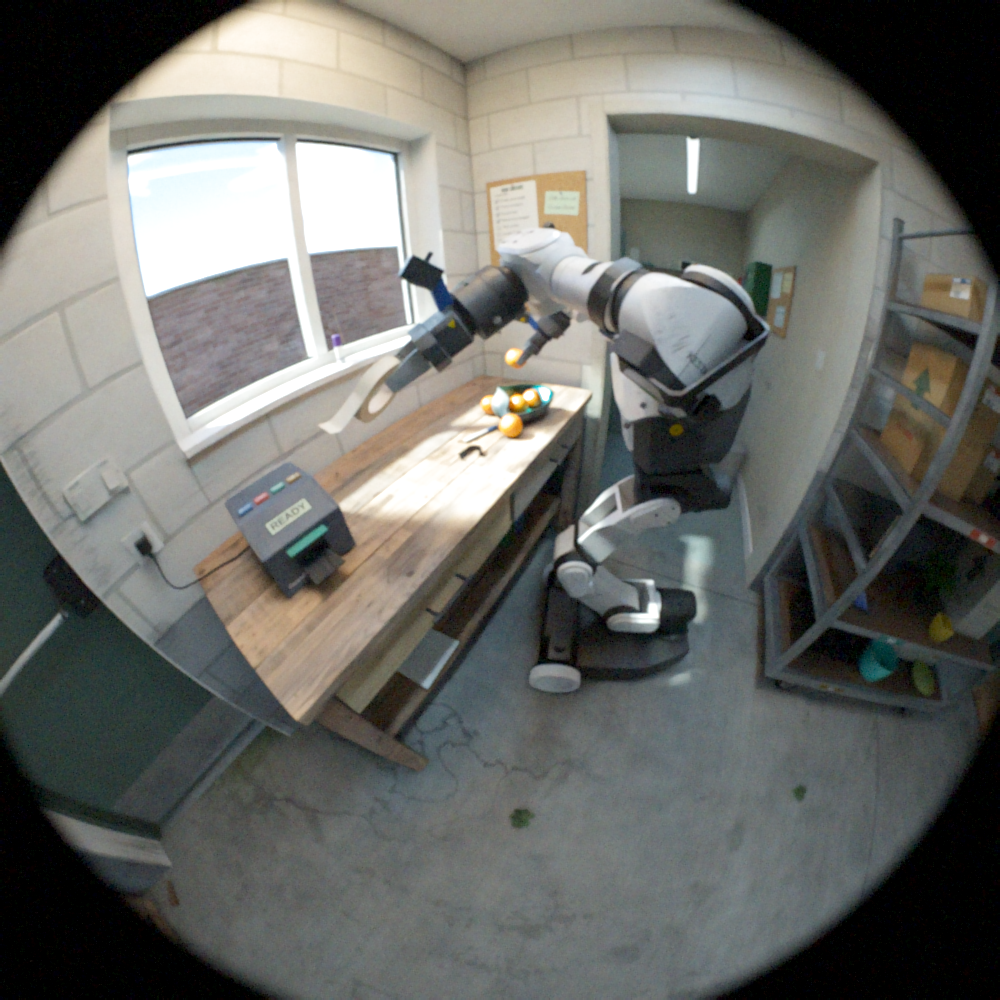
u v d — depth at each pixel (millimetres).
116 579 419
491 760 972
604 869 586
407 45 401
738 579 1506
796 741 752
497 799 846
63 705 275
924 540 661
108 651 468
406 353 445
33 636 237
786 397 1390
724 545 1721
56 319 184
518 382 1438
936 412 291
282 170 534
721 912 316
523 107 705
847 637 862
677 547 1756
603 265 255
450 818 788
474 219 1136
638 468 803
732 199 1904
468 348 1426
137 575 472
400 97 550
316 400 858
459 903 519
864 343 600
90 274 213
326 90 375
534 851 676
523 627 1450
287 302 3403
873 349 554
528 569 1729
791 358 1323
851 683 694
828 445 877
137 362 388
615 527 863
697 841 585
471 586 1310
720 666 1143
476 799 848
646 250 3130
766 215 1508
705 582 1530
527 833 734
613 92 537
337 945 310
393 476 874
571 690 1139
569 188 879
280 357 3643
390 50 385
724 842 545
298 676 425
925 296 295
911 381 438
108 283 259
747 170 1194
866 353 611
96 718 375
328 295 3902
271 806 723
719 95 370
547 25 349
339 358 909
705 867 491
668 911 392
